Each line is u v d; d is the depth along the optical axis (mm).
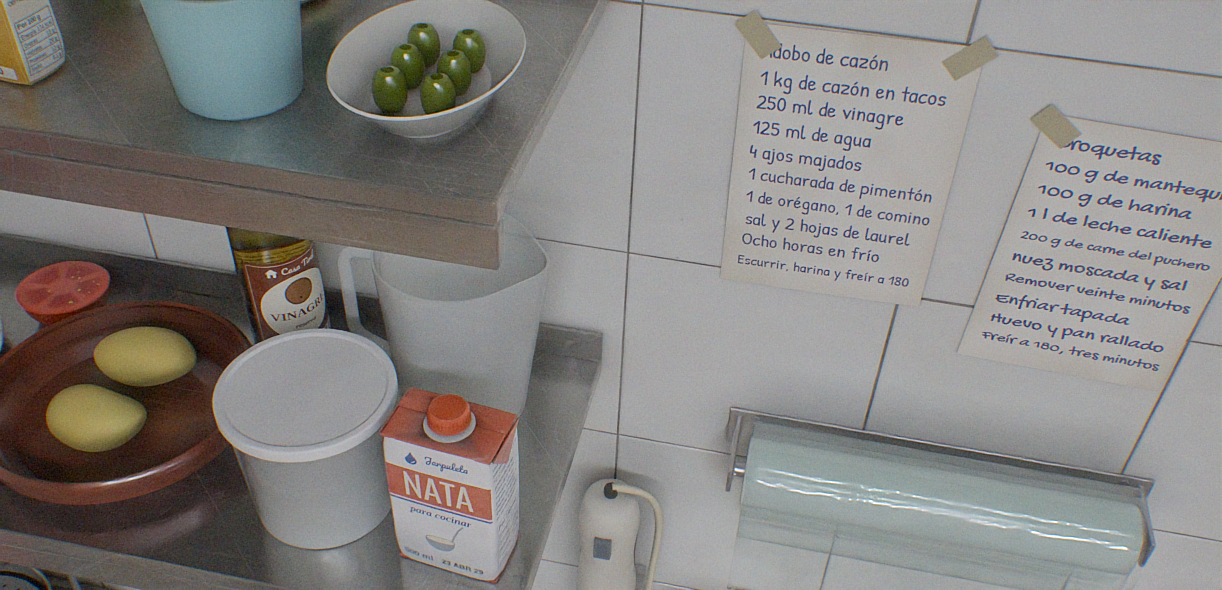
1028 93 690
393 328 763
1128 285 762
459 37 544
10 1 518
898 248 781
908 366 849
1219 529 892
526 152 526
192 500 776
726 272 825
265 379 719
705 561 1052
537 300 798
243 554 742
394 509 713
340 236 517
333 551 747
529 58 590
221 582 735
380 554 747
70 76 554
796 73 711
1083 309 782
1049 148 709
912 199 753
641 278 847
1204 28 643
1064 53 669
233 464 803
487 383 872
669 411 933
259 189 510
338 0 634
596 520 923
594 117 764
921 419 881
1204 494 872
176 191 519
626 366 909
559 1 646
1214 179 700
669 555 1057
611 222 818
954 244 771
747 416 913
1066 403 841
